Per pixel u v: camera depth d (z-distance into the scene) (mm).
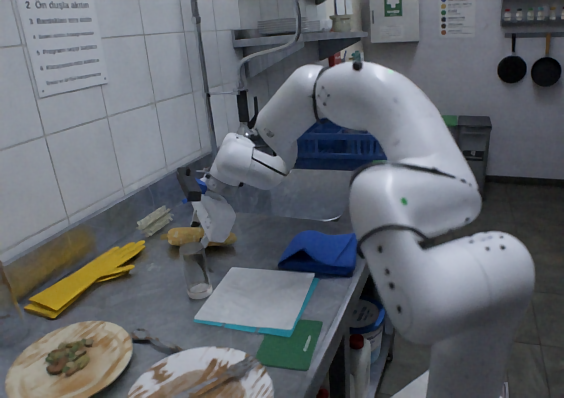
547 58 3055
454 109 3535
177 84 1296
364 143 1546
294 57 2167
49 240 883
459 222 453
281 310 746
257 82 1802
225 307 769
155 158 1232
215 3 1444
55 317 774
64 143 923
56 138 900
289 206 1611
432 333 380
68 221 953
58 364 626
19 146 815
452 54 3361
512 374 1596
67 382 596
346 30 2357
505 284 395
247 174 850
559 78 3095
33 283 847
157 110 1220
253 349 658
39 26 823
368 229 433
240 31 1600
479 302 386
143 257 987
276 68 1971
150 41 1158
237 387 571
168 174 1270
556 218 2856
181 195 1334
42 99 855
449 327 381
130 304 803
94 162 1013
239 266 911
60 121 906
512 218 2931
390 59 3582
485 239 425
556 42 3004
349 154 1584
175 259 965
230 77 1590
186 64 1328
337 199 1520
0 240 790
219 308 767
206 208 967
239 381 583
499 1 3054
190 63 1347
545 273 2235
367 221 432
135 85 1123
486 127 3083
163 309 780
